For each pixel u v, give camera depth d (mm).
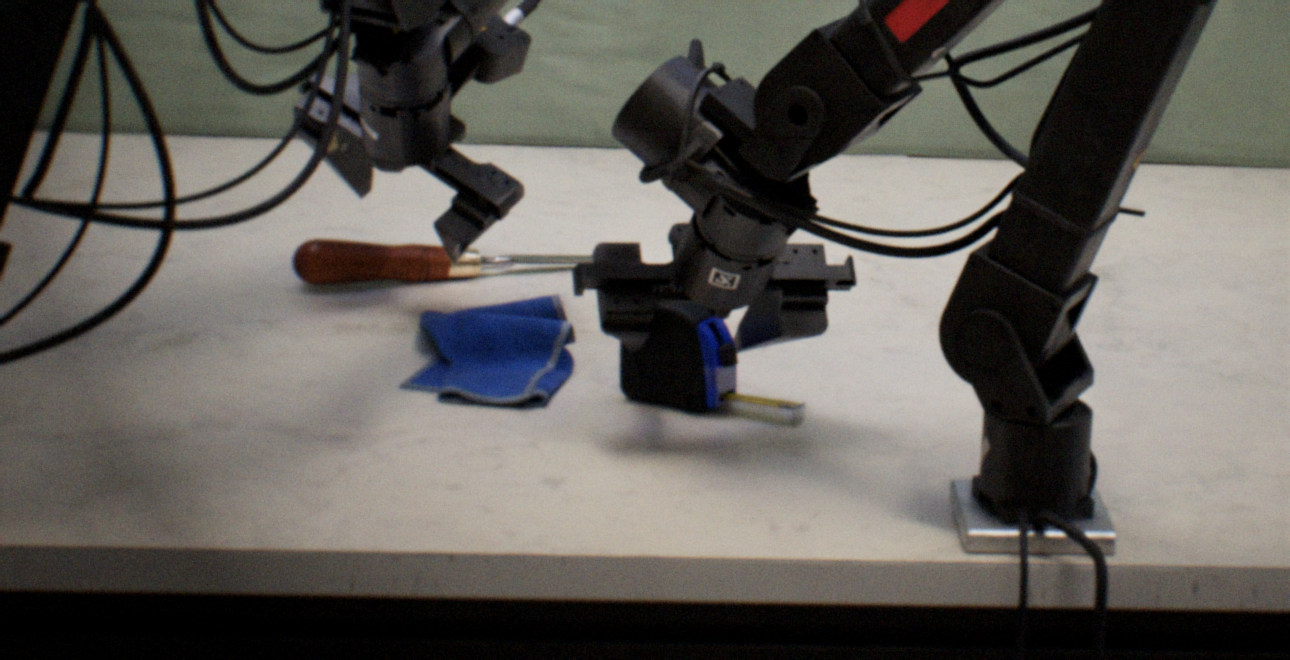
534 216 2340
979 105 2571
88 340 2001
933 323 2128
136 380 1930
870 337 2091
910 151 2579
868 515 1767
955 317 1723
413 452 1830
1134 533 1760
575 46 2536
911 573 1704
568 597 1691
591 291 2161
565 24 2532
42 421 1850
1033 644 1737
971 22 1706
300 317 2070
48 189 2345
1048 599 1714
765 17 2543
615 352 2032
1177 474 1859
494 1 2017
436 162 2045
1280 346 2117
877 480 1823
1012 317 1709
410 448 1836
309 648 1696
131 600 1683
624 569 1691
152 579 1671
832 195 2442
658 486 1795
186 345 2001
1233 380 2040
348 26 1886
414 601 1695
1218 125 2593
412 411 1900
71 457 1793
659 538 1717
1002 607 1723
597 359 2016
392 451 1830
